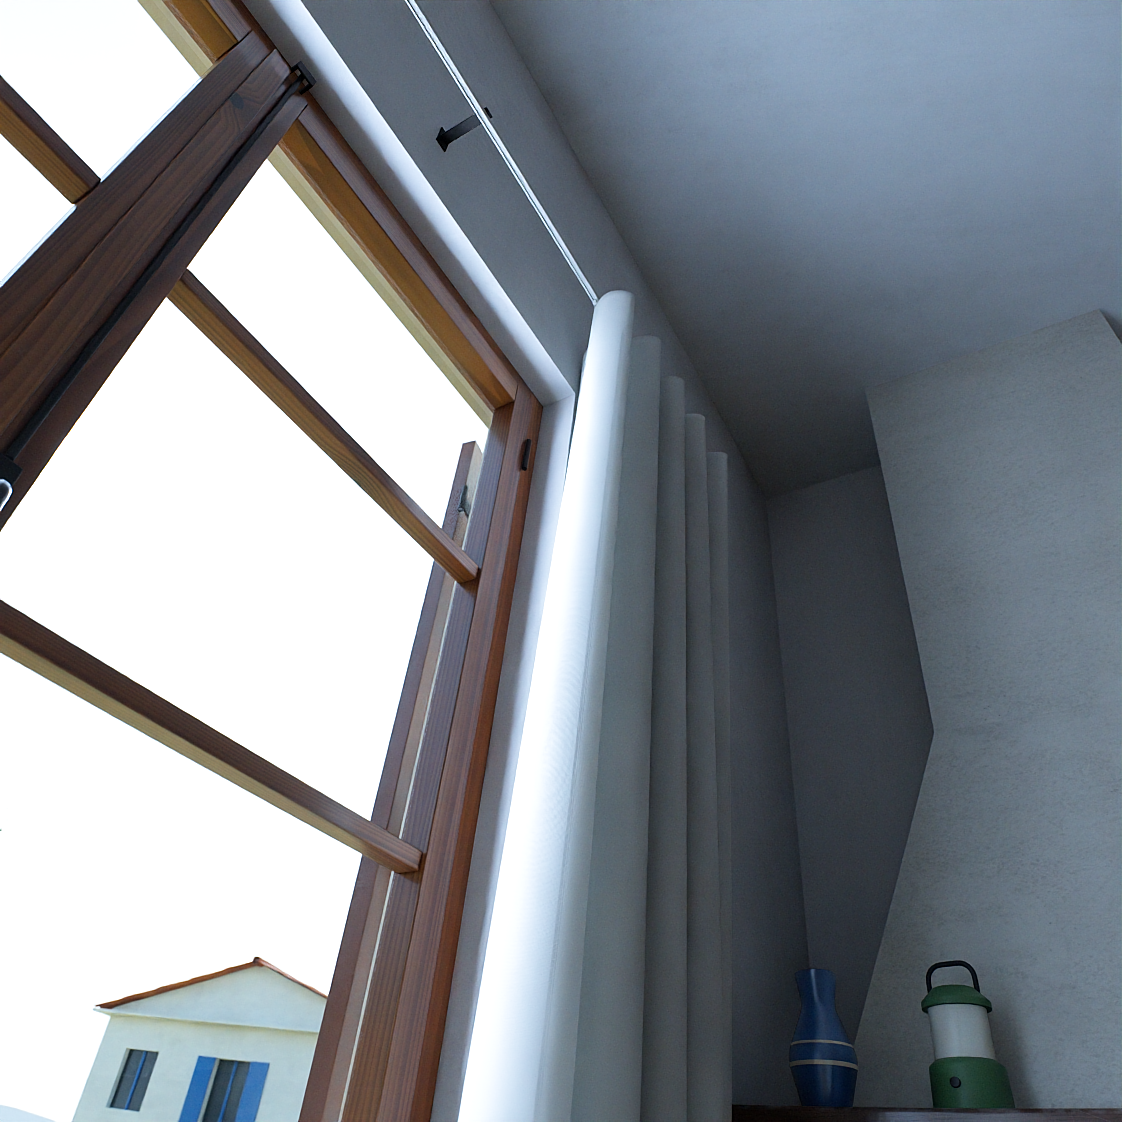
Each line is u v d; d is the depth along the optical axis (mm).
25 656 620
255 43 1052
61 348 683
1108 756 1470
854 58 1737
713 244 2101
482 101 1529
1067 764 1498
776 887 1787
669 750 1093
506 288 1393
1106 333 2067
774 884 1780
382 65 1219
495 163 1502
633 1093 775
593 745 924
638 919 878
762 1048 1476
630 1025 808
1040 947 1309
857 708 2162
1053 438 1962
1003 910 1377
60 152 751
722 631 1456
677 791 1061
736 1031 1395
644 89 1829
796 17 1689
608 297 1466
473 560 1217
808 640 2368
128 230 778
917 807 1588
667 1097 839
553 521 1336
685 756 1108
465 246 1323
